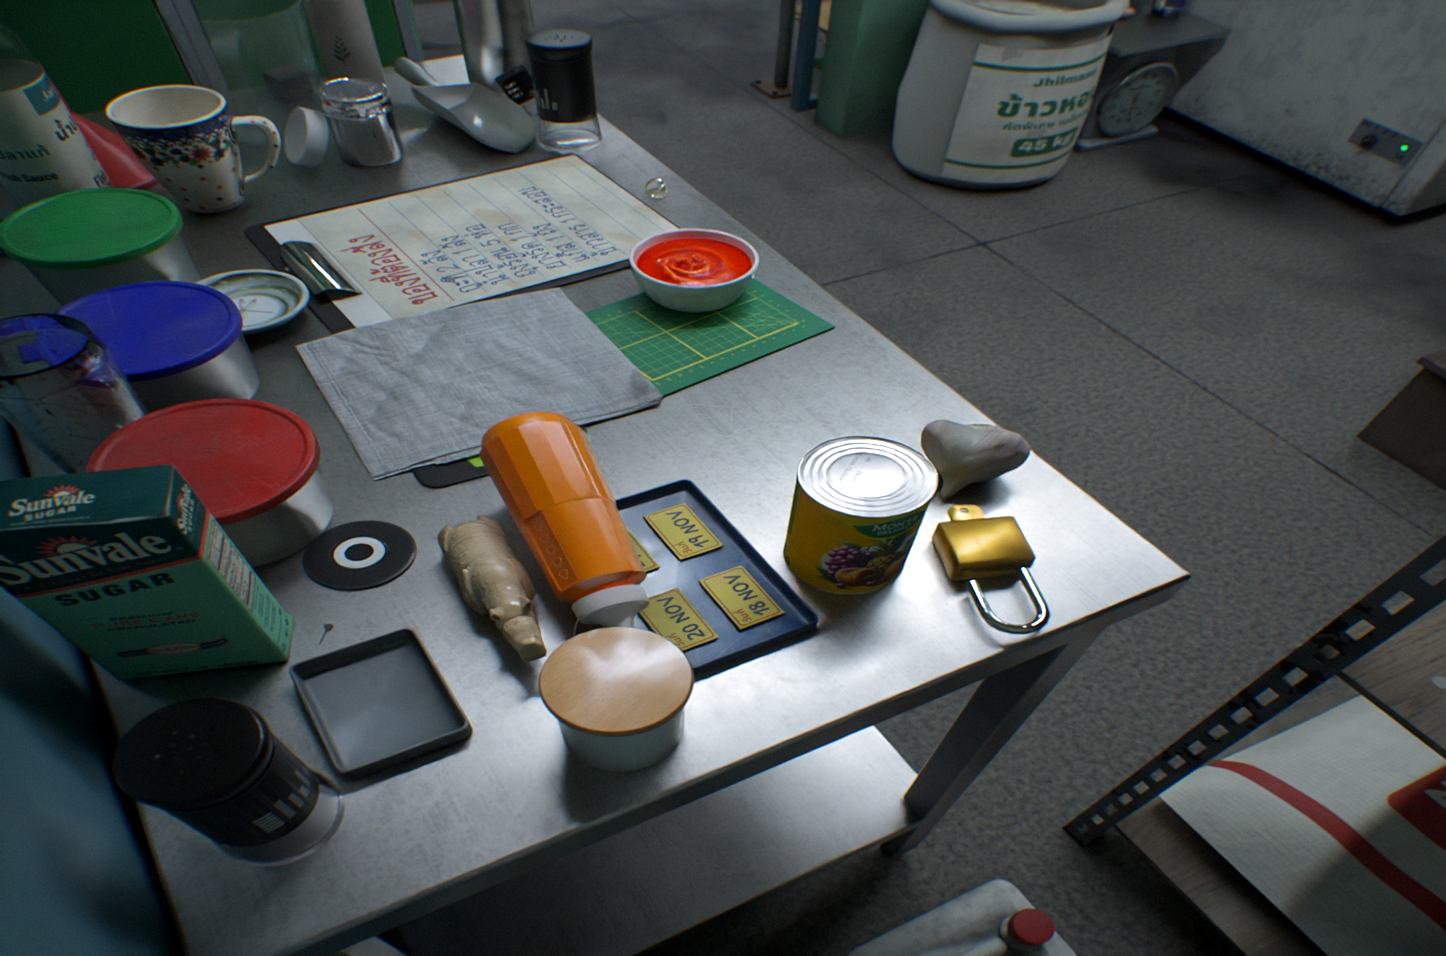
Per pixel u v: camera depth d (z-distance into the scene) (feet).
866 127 8.717
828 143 8.647
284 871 1.640
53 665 1.824
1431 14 6.912
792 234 7.629
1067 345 6.766
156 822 1.692
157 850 1.659
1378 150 7.624
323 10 3.193
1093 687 4.881
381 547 2.108
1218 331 6.923
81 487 1.490
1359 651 2.538
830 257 7.426
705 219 3.062
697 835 3.543
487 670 1.919
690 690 1.629
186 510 1.543
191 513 1.561
